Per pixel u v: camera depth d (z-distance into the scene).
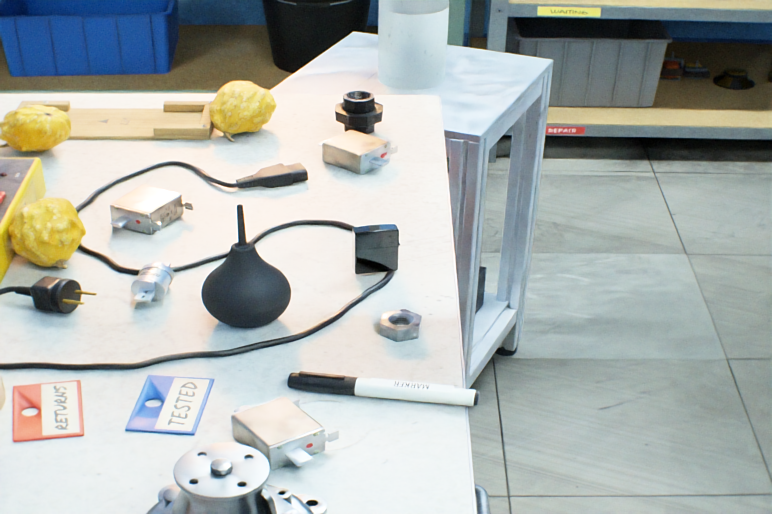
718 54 3.336
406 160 1.343
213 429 0.947
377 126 1.416
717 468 2.047
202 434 0.942
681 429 2.137
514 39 2.899
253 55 3.180
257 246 1.184
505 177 2.941
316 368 1.017
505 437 2.116
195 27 3.353
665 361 2.310
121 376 1.004
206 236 1.199
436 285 1.128
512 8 2.734
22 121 1.298
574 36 3.279
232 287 1.027
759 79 3.191
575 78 2.957
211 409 0.969
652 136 2.957
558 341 2.365
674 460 2.065
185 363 1.020
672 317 2.439
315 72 1.879
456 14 2.673
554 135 2.956
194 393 0.981
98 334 1.054
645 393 2.225
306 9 2.921
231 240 1.193
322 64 1.907
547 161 3.016
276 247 1.182
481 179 1.773
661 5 2.730
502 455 2.075
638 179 2.942
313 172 1.316
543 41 2.884
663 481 2.019
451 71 1.889
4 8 3.012
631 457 2.072
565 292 2.514
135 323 1.069
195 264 1.146
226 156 1.346
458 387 0.997
